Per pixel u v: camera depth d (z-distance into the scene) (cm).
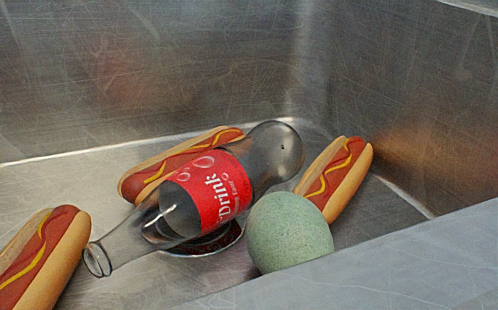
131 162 42.1
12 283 24.6
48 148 41.4
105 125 43.0
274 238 26.9
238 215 36.0
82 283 28.8
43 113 39.8
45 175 39.2
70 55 38.6
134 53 41.1
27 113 39.1
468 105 33.6
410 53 38.0
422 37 36.6
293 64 49.7
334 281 7.5
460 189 35.2
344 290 7.3
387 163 42.2
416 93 38.0
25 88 38.1
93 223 34.1
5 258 26.6
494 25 30.9
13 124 39.0
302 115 52.3
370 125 43.7
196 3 41.7
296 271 7.7
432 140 37.1
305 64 49.6
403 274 7.8
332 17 46.3
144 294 28.4
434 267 8.0
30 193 36.8
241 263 31.5
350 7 44.1
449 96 35.0
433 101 36.4
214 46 44.6
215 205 30.5
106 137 43.6
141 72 42.3
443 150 36.2
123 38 40.0
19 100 38.3
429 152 37.5
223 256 31.9
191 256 31.5
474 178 33.9
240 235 33.8
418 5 36.6
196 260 31.4
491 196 32.8
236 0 43.5
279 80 50.2
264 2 45.0
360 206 38.5
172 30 41.8
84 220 30.3
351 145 41.7
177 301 28.1
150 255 31.5
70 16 37.2
